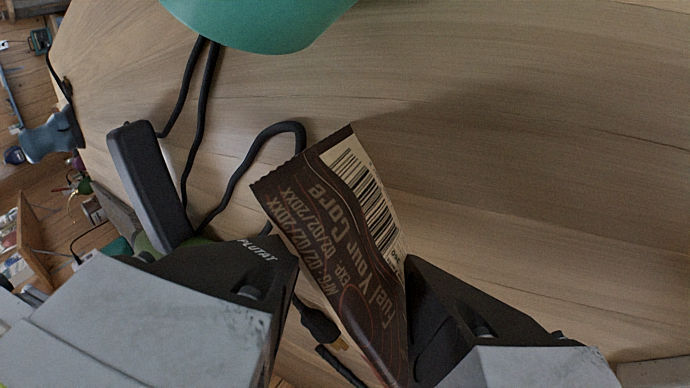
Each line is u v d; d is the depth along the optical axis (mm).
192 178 227
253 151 155
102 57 234
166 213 217
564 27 61
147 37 168
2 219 853
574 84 67
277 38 67
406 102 102
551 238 95
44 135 413
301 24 65
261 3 53
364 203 104
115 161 199
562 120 75
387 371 99
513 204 98
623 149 66
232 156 177
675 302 71
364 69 104
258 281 66
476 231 113
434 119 100
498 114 86
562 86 70
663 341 79
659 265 71
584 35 59
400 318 108
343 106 117
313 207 86
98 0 187
